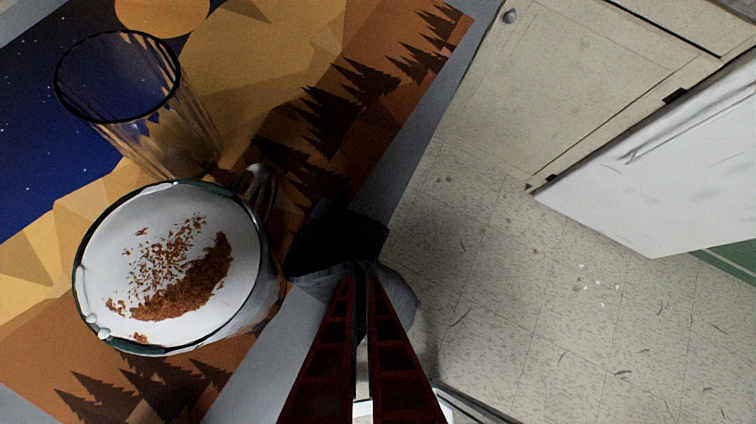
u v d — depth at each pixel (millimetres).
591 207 1277
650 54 757
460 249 1327
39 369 230
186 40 326
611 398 1239
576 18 761
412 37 371
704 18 678
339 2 370
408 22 377
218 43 331
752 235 1048
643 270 1424
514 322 1271
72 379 231
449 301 1257
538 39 847
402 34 370
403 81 351
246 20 344
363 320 136
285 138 311
